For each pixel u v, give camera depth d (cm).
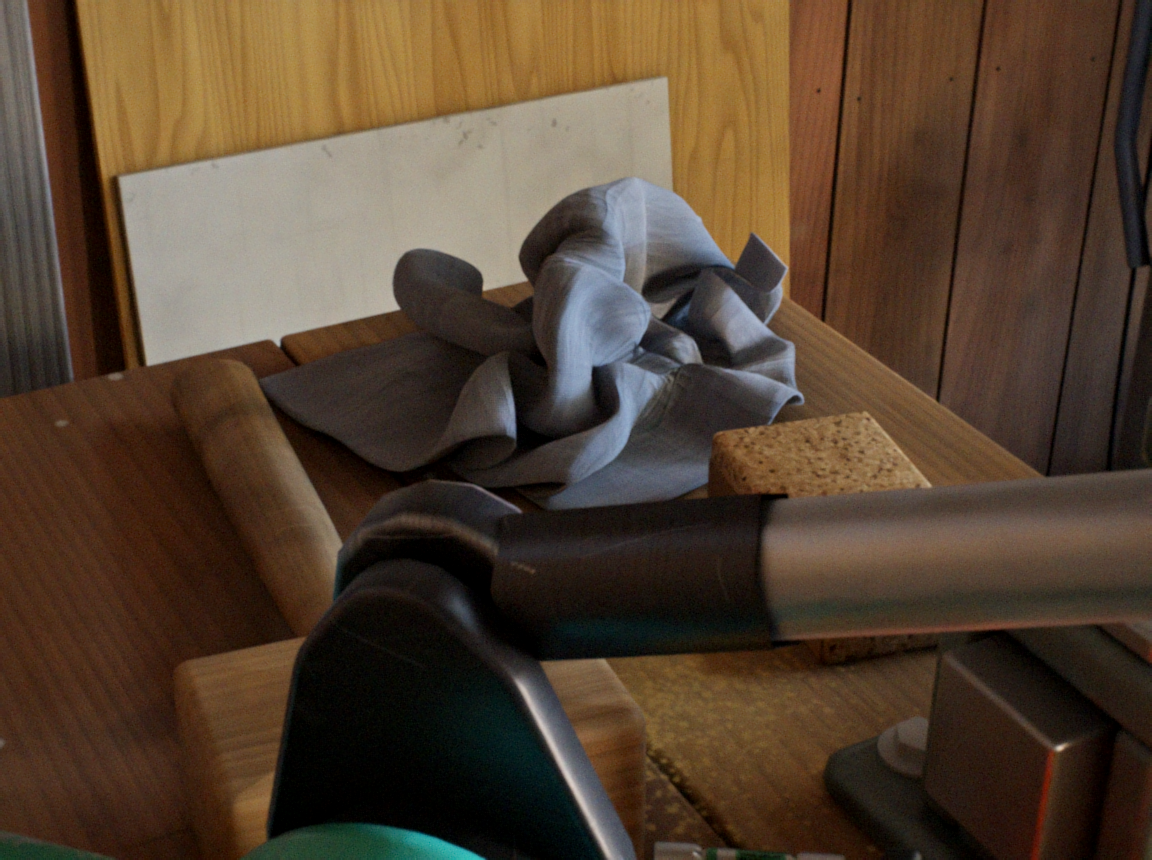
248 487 68.8
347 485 74.7
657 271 82.9
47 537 71.5
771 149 179.2
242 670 55.4
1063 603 19.8
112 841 57.7
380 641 21.8
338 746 22.7
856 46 184.5
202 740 52.8
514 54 163.8
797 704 63.5
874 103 188.6
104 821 58.4
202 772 52.7
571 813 22.1
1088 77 200.4
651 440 77.1
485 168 164.8
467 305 78.5
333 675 22.2
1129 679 47.2
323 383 80.8
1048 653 49.6
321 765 22.9
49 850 21.5
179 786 59.8
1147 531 19.3
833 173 190.7
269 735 52.6
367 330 85.7
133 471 75.5
